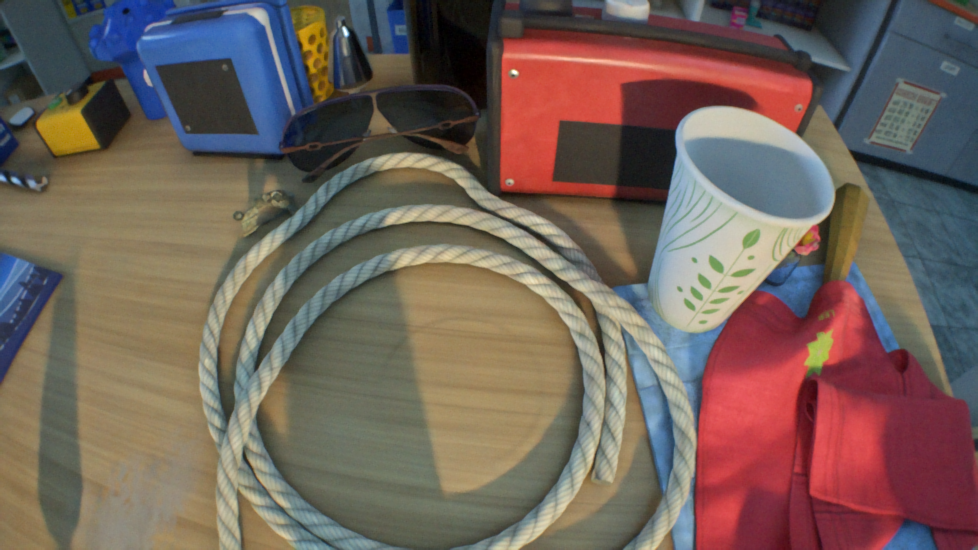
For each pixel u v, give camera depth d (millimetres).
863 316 258
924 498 179
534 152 294
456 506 214
